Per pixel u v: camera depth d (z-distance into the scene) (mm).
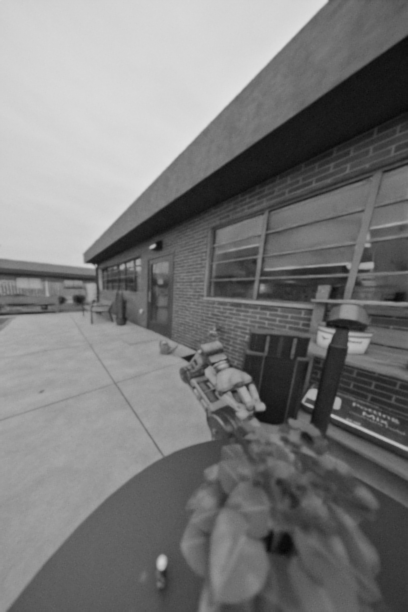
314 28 892
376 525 285
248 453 174
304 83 943
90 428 1085
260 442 230
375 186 1094
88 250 6296
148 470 359
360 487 145
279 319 1582
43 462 865
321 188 1306
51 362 2006
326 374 554
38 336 3020
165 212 2286
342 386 1267
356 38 782
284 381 655
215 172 1489
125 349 2530
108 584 219
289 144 1186
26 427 1074
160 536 263
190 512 221
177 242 2716
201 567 157
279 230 1569
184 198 1924
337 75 840
